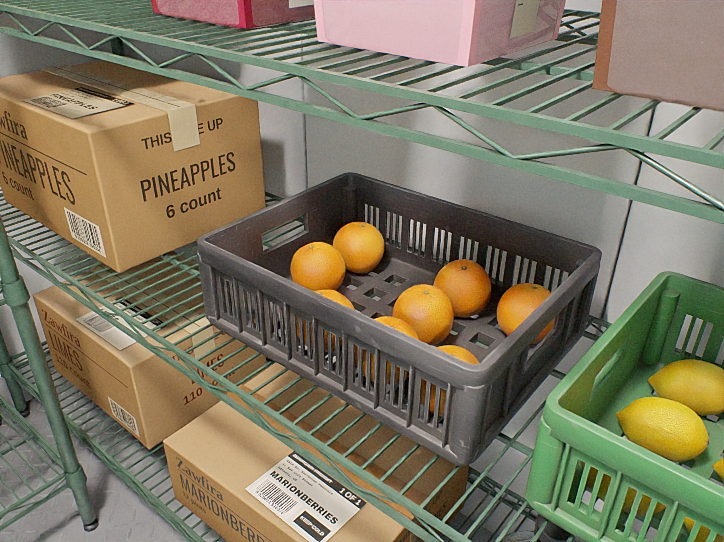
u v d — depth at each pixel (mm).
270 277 684
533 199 875
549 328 742
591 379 579
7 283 915
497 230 817
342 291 879
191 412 1218
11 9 711
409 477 938
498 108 365
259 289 706
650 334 719
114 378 1138
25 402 1458
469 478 1148
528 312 734
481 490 1171
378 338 608
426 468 619
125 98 972
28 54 1263
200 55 525
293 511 882
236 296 746
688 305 693
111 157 866
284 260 893
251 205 1098
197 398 1217
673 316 709
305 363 718
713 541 497
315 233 929
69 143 878
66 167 915
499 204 915
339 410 690
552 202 858
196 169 981
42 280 1448
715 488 438
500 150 375
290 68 460
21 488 1287
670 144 311
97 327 1159
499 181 900
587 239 845
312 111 463
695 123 704
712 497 438
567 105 792
